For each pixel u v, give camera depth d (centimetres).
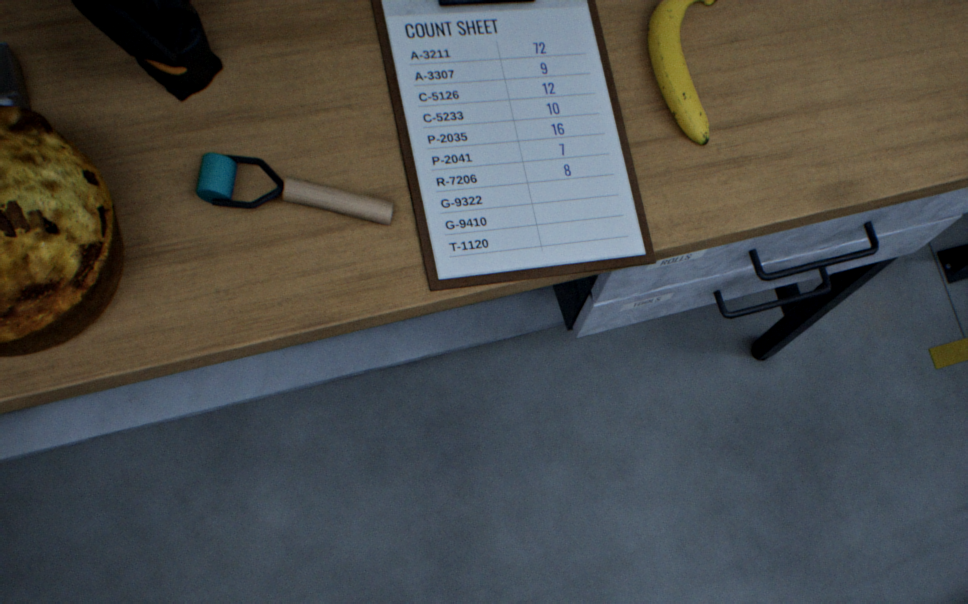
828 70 96.2
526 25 88.7
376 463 168.2
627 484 178.0
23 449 134.8
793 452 186.9
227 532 160.6
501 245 84.5
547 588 171.3
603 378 180.5
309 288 80.5
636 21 92.1
